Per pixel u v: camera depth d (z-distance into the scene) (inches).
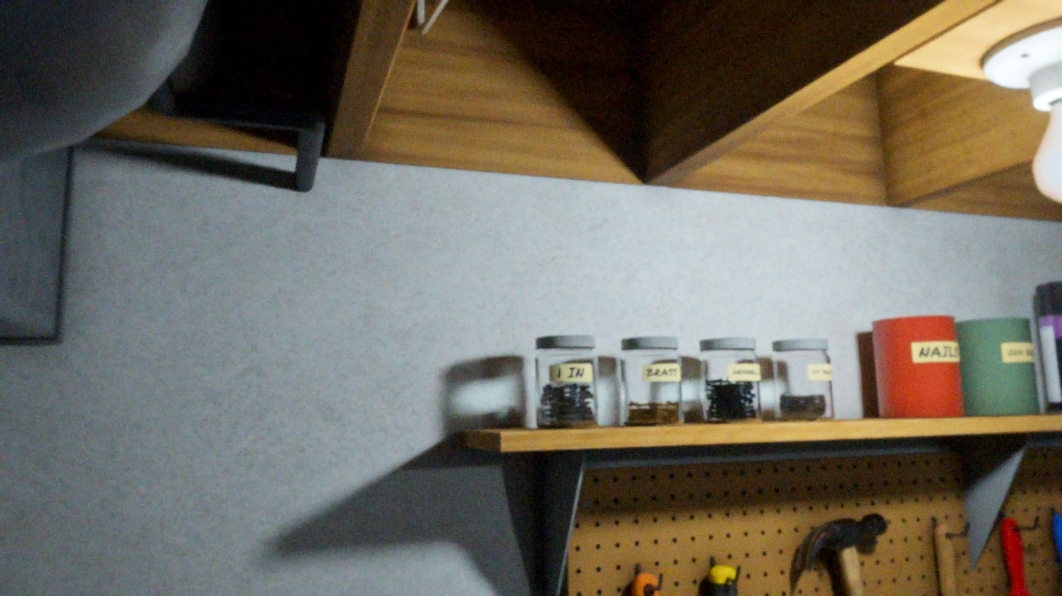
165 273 31.53
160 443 30.57
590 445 29.94
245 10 34.02
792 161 42.98
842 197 43.81
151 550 29.93
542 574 34.80
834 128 44.35
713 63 33.55
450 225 35.92
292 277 33.19
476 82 37.24
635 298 38.61
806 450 40.71
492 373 35.56
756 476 38.38
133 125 31.79
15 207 24.12
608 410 37.24
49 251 28.16
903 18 23.41
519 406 35.77
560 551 33.07
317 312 33.33
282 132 33.79
